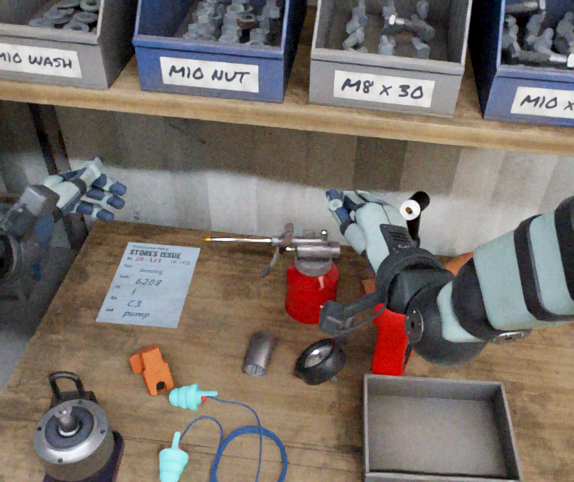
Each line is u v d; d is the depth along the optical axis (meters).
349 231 0.633
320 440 0.707
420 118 0.541
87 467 0.612
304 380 0.743
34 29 0.520
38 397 0.729
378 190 0.893
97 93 0.551
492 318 0.425
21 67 0.545
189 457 0.685
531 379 0.781
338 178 0.911
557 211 0.358
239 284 0.873
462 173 0.847
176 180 0.939
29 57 0.537
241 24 0.589
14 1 0.605
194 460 0.682
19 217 0.476
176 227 0.952
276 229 0.965
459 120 0.542
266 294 0.862
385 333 0.700
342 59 0.515
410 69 0.513
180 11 0.636
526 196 0.897
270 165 0.878
